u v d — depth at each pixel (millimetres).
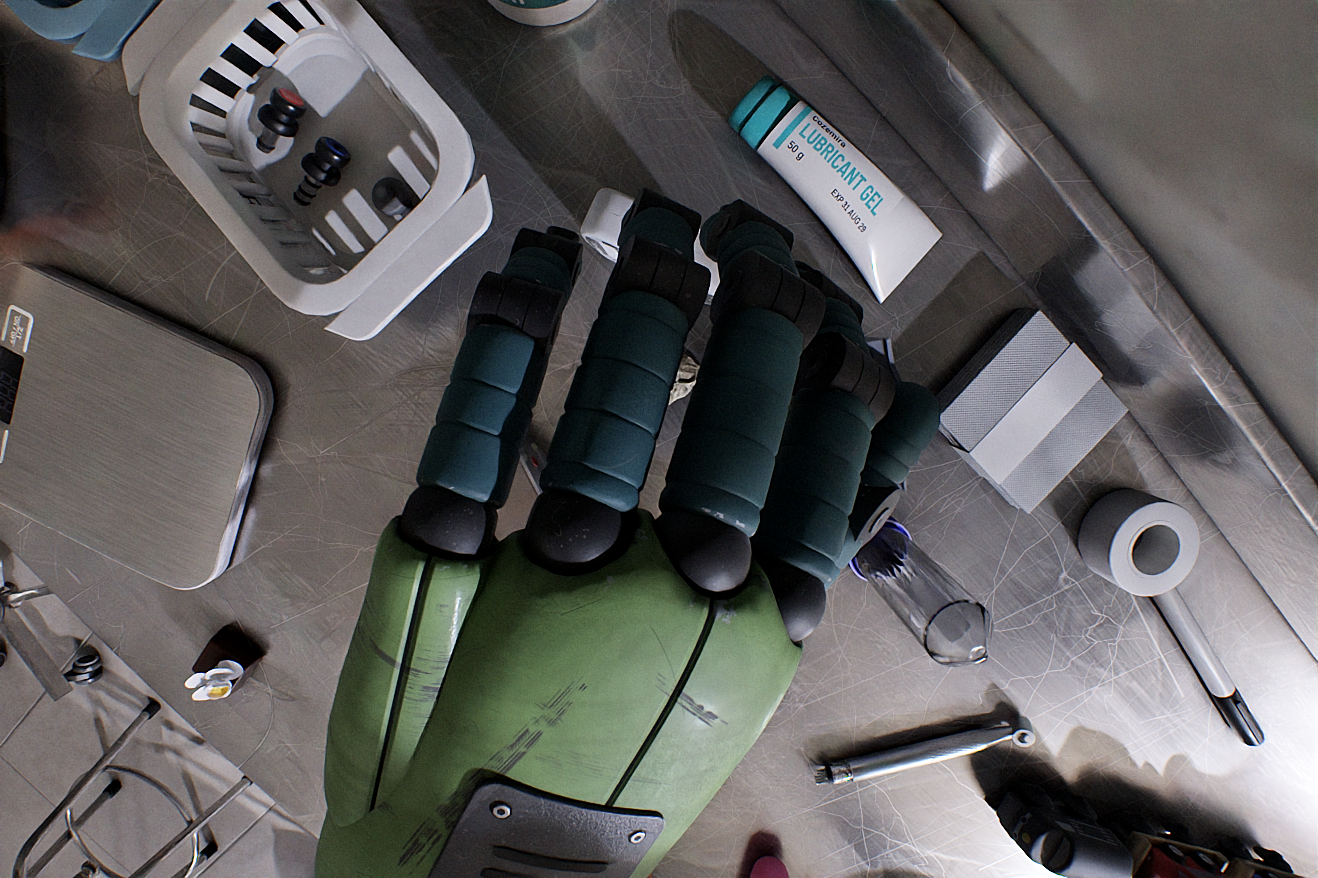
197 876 1369
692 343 300
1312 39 125
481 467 91
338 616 327
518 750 87
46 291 288
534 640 85
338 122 285
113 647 336
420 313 301
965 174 261
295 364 307
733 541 93
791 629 101
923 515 309
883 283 287
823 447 110
